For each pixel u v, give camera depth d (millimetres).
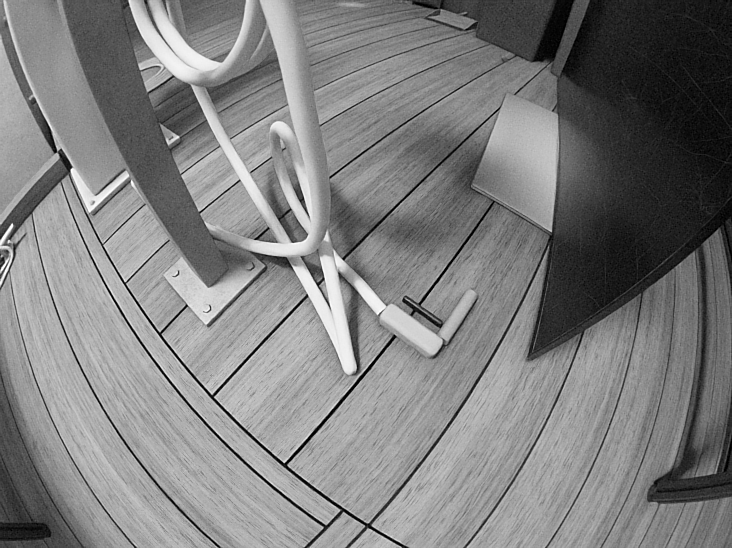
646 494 333
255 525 328
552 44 1245
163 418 386
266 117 727
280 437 397
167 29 246
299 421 411
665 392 440
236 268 506
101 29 123
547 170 699
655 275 205
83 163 475
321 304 476
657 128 234
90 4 95
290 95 189
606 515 327
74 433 335
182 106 764
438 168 666
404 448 402
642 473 359
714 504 254
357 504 359
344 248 550
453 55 1034
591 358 478
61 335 415
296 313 488
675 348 492
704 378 451
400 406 432
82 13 95
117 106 191
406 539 334
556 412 431
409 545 329
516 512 351
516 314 514
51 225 535
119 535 264
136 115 215
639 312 534
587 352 483
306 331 476
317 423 412
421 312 483
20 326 400
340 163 651
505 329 498
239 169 480
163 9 228
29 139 568
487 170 667
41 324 415
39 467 272
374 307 479
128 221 551
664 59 201
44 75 257
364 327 485
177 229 356
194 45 1054
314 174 257
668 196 204
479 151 713
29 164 620
